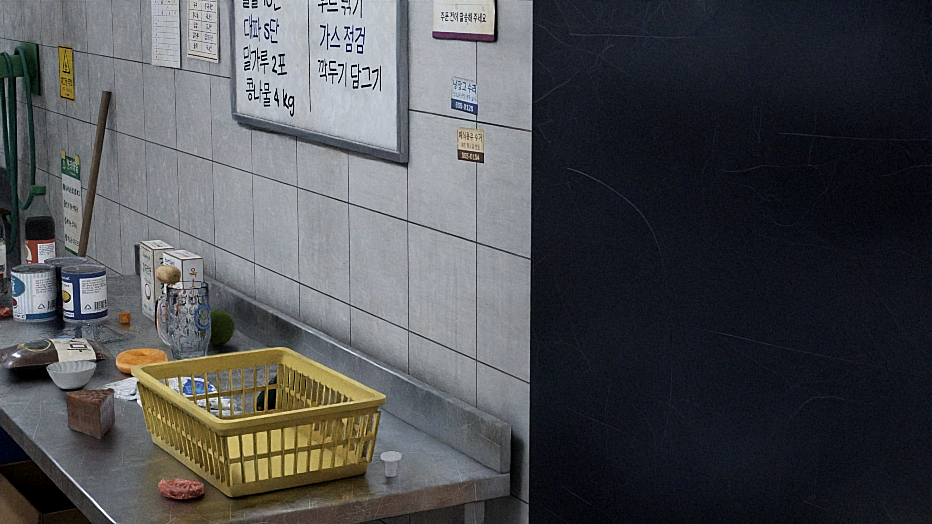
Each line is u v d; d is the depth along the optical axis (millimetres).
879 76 565
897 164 562
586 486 761
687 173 669
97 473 2573
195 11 3732
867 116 573
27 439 2783
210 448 2479
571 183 748
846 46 579
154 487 2505
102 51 4423
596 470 752
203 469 2528
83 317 3642
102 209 4560
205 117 3744
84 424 2777
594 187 732
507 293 2579
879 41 564
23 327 3595
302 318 3337
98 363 3275
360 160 3020
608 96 715
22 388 3083
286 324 3311
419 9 2757
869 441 587
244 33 3455
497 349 2624
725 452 663
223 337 3406
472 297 2683
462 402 2693
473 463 2626
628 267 713
